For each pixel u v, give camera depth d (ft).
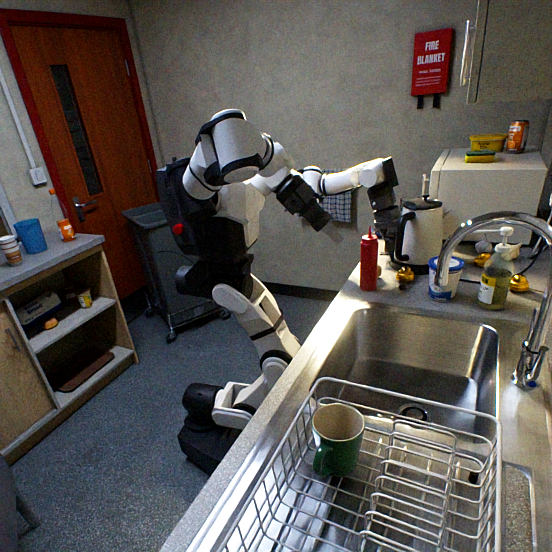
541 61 2.472
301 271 10.052
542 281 3.776
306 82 7.754
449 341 3.486
